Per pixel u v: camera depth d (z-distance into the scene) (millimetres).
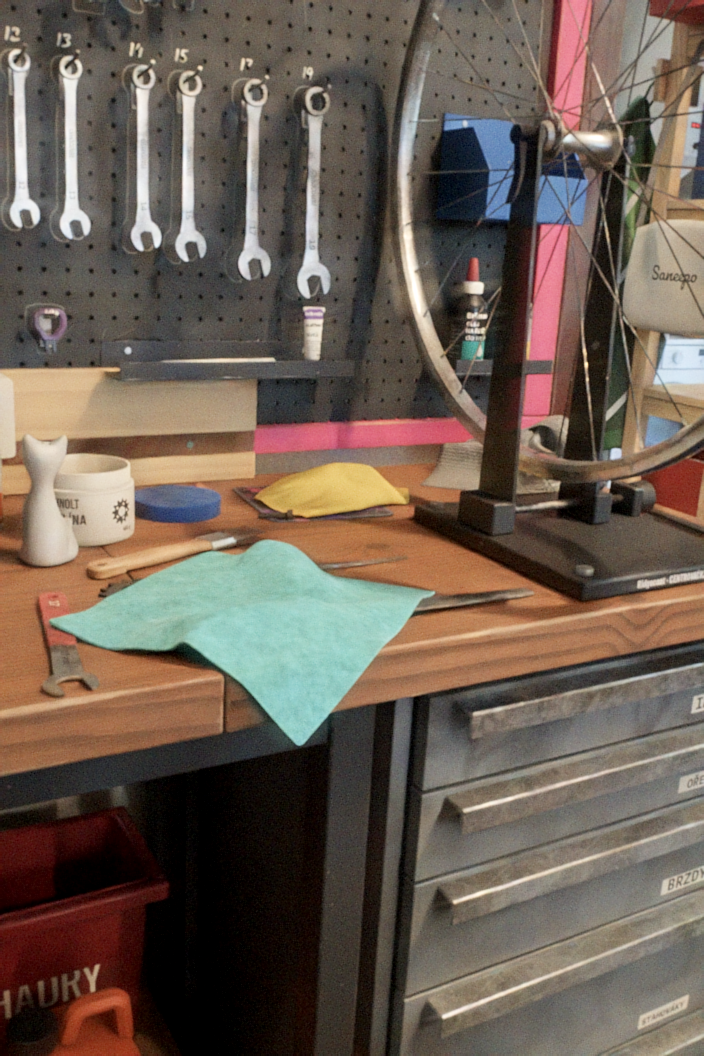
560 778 881
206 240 1118
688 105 2164
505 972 938
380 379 1275
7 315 1036
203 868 1290
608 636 830
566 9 1247
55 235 1038
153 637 688
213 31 1061
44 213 1027
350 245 1205
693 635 884
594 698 863
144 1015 1259
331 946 826
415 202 1232
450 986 911
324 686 689
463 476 1267
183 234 1072
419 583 863
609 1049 1067
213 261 1128
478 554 956
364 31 1142
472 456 1273
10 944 996
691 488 2294
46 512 843
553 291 1353
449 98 1217
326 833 792
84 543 909
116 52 1020
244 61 1085
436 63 1197
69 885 1160
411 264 1176
